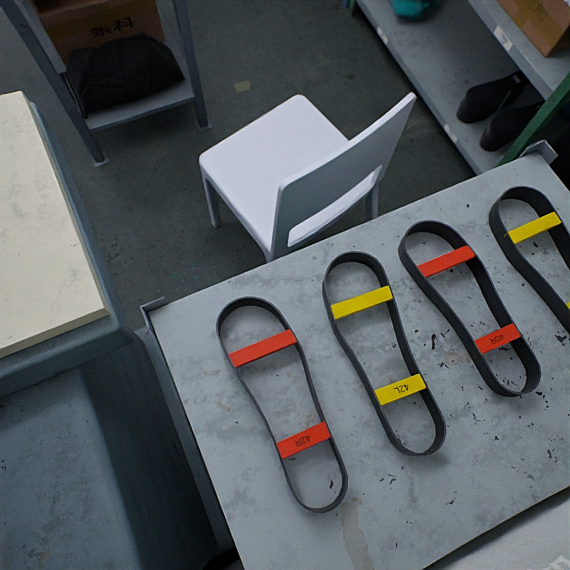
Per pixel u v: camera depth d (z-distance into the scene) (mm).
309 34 2197
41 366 682
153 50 1699
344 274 675
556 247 706
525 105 1944
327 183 1110
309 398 609
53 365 698
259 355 594
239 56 2130
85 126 1709
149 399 1208
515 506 575
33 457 700
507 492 580
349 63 2146
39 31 1879
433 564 590
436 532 561
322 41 2185
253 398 574
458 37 2063
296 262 679
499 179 746
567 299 677
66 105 1602
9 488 685
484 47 2048
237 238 1803
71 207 751
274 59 2134
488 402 618
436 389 621
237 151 1404
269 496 566
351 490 572
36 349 666
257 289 661
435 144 2005
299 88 2081
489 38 2067
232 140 1414
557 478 589
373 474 580
